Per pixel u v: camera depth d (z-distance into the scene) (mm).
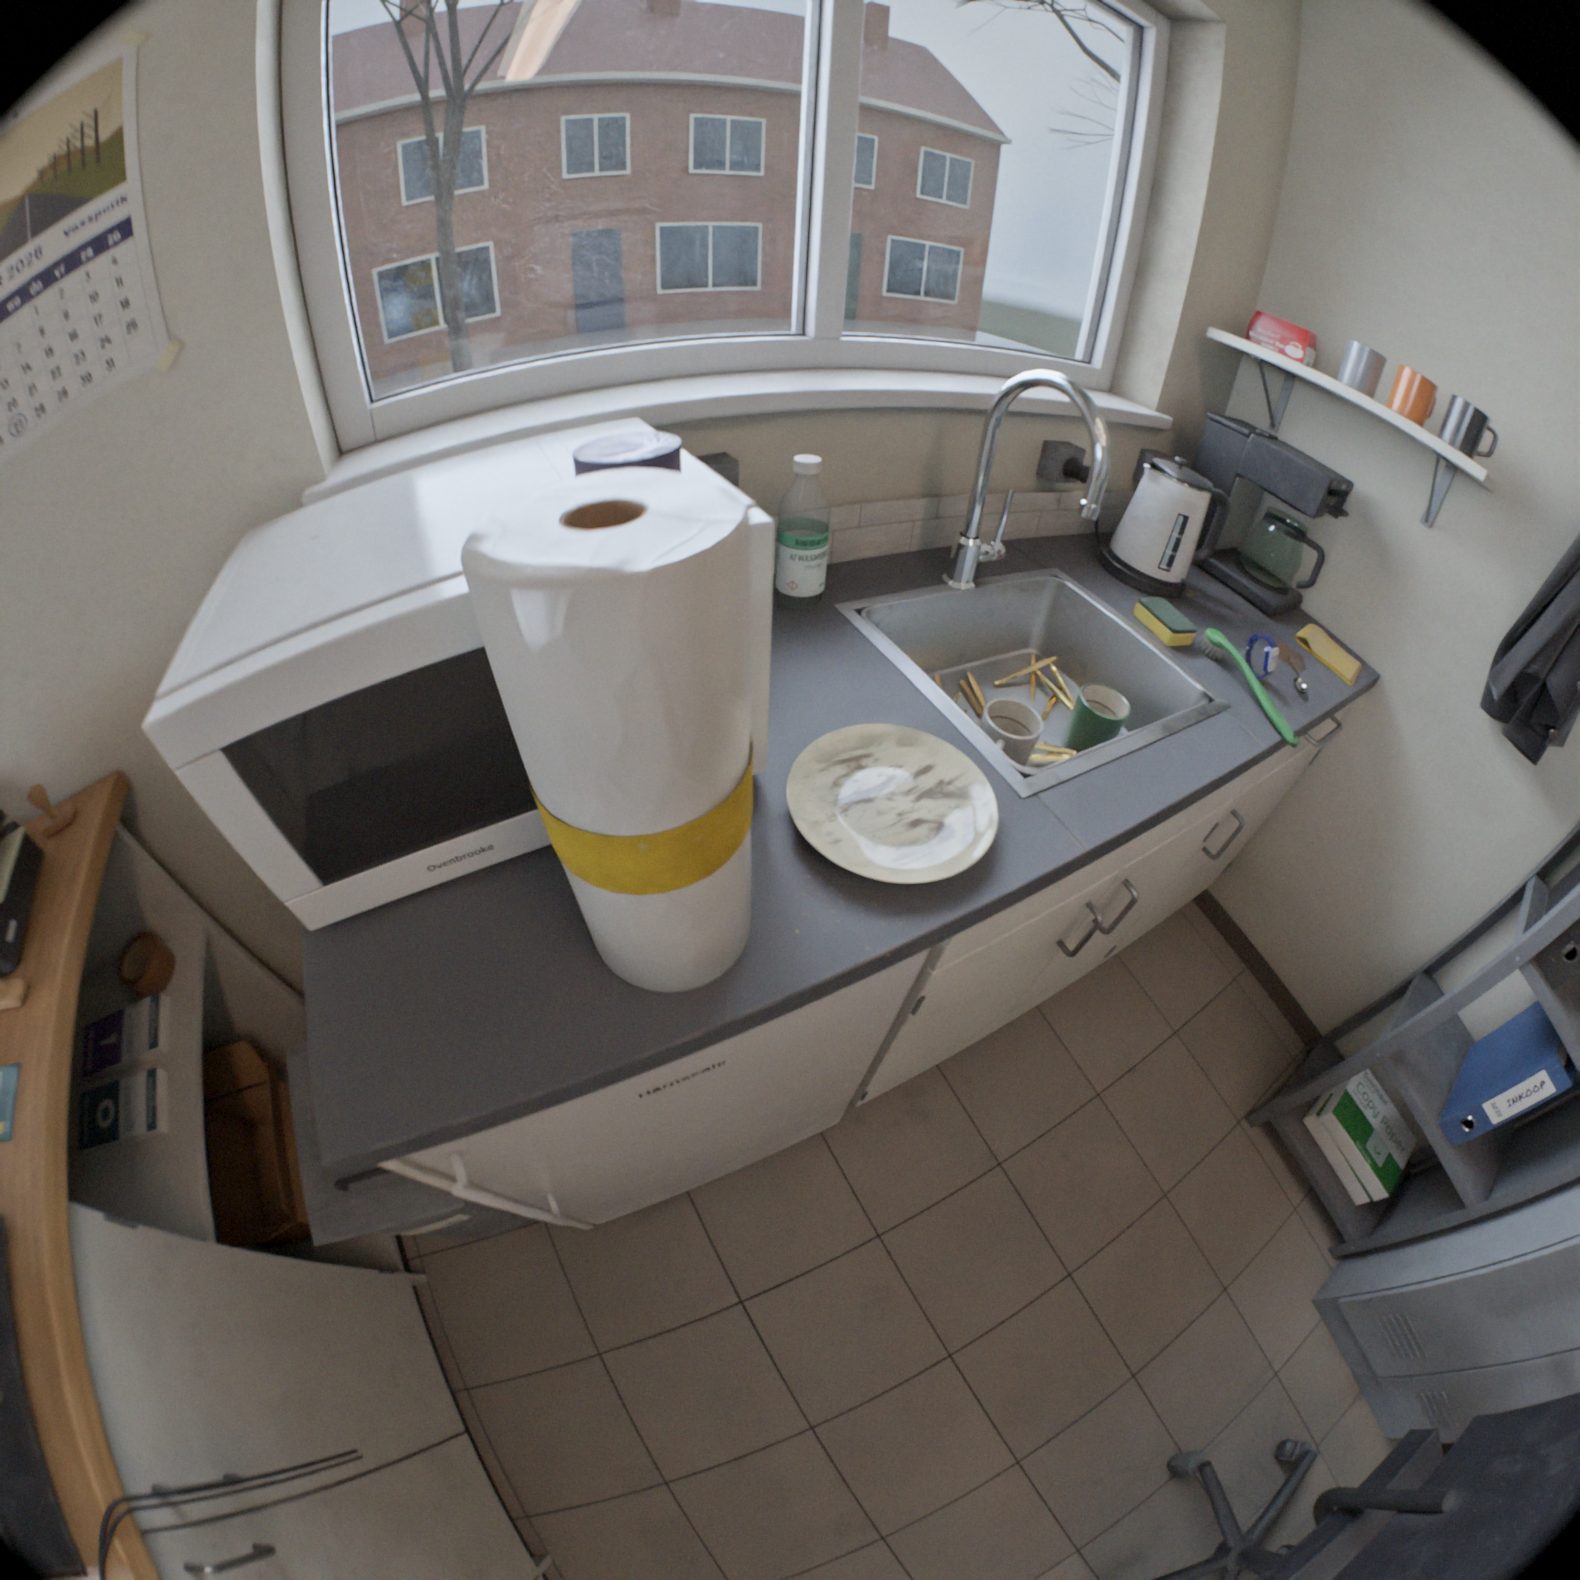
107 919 620
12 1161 221
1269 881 1342
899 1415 831
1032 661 1016
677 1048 449
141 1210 447
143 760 575
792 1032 588
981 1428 800
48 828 449
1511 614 574
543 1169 604
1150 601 857
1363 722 980
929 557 945
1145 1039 1343
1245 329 816
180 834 679
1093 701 867
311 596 346
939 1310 973
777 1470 757
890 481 857
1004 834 578
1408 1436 319
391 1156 386
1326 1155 1004
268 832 374
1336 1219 913
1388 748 935
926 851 553
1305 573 994
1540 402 331
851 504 848
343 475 509
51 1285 174
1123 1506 628
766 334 735
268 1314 460
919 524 920
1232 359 874
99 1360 182
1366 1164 893
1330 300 615
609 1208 933
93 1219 280
